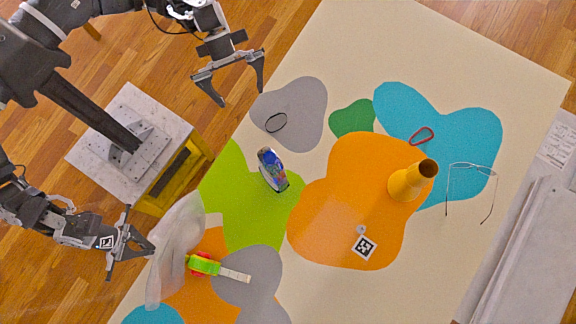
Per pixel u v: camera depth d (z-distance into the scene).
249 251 1.202
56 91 1.055
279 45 2.206
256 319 1.163
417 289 1.176
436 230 1.211
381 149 1.264
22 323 1.919
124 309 1.171
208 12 0.926
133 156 1.585
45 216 0.920
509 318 1.843
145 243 1.038
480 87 1.304
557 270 1.885
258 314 1.165
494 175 1.244
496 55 1.326
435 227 1.213
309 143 1.269
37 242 1.997
